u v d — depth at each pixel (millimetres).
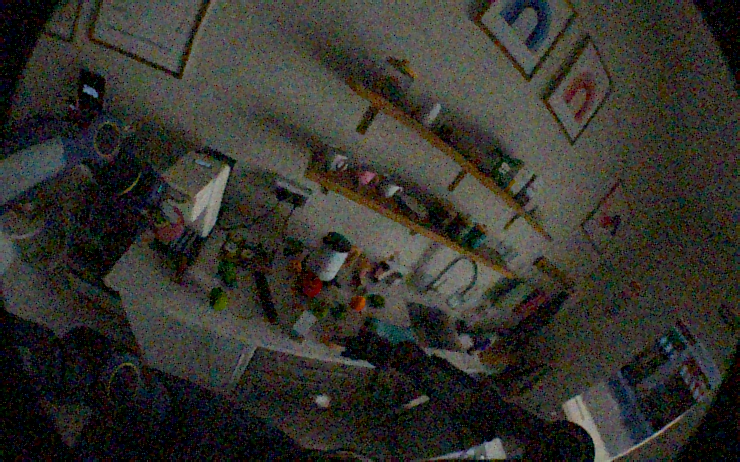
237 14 519
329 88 708
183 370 762
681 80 592
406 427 1180
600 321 1746
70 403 87
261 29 563
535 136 888
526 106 807
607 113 840
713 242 898
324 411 1217
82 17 301
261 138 766
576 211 1197
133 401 183
